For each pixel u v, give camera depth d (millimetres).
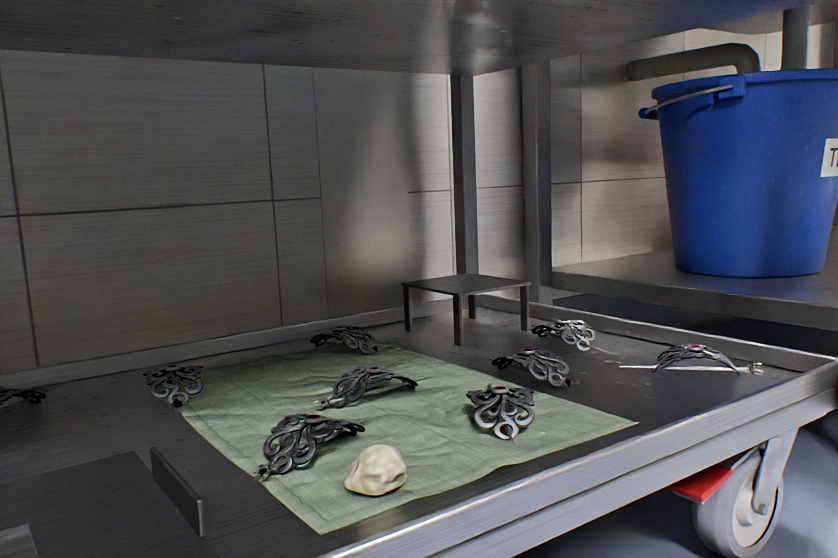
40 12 525
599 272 1110
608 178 1270
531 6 571
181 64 823
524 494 399
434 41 706
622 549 640
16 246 746
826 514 687
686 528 672
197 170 847
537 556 634
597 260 1251
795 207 959
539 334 818
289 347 828
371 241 997
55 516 417
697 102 976
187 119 834
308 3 531
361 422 563
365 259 994
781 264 980
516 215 1151
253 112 879
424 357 754
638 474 458
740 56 1084
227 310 887
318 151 935
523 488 398
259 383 683
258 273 906
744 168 958
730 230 989
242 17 568
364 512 413
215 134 855
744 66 1080
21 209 745
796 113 924
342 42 691
